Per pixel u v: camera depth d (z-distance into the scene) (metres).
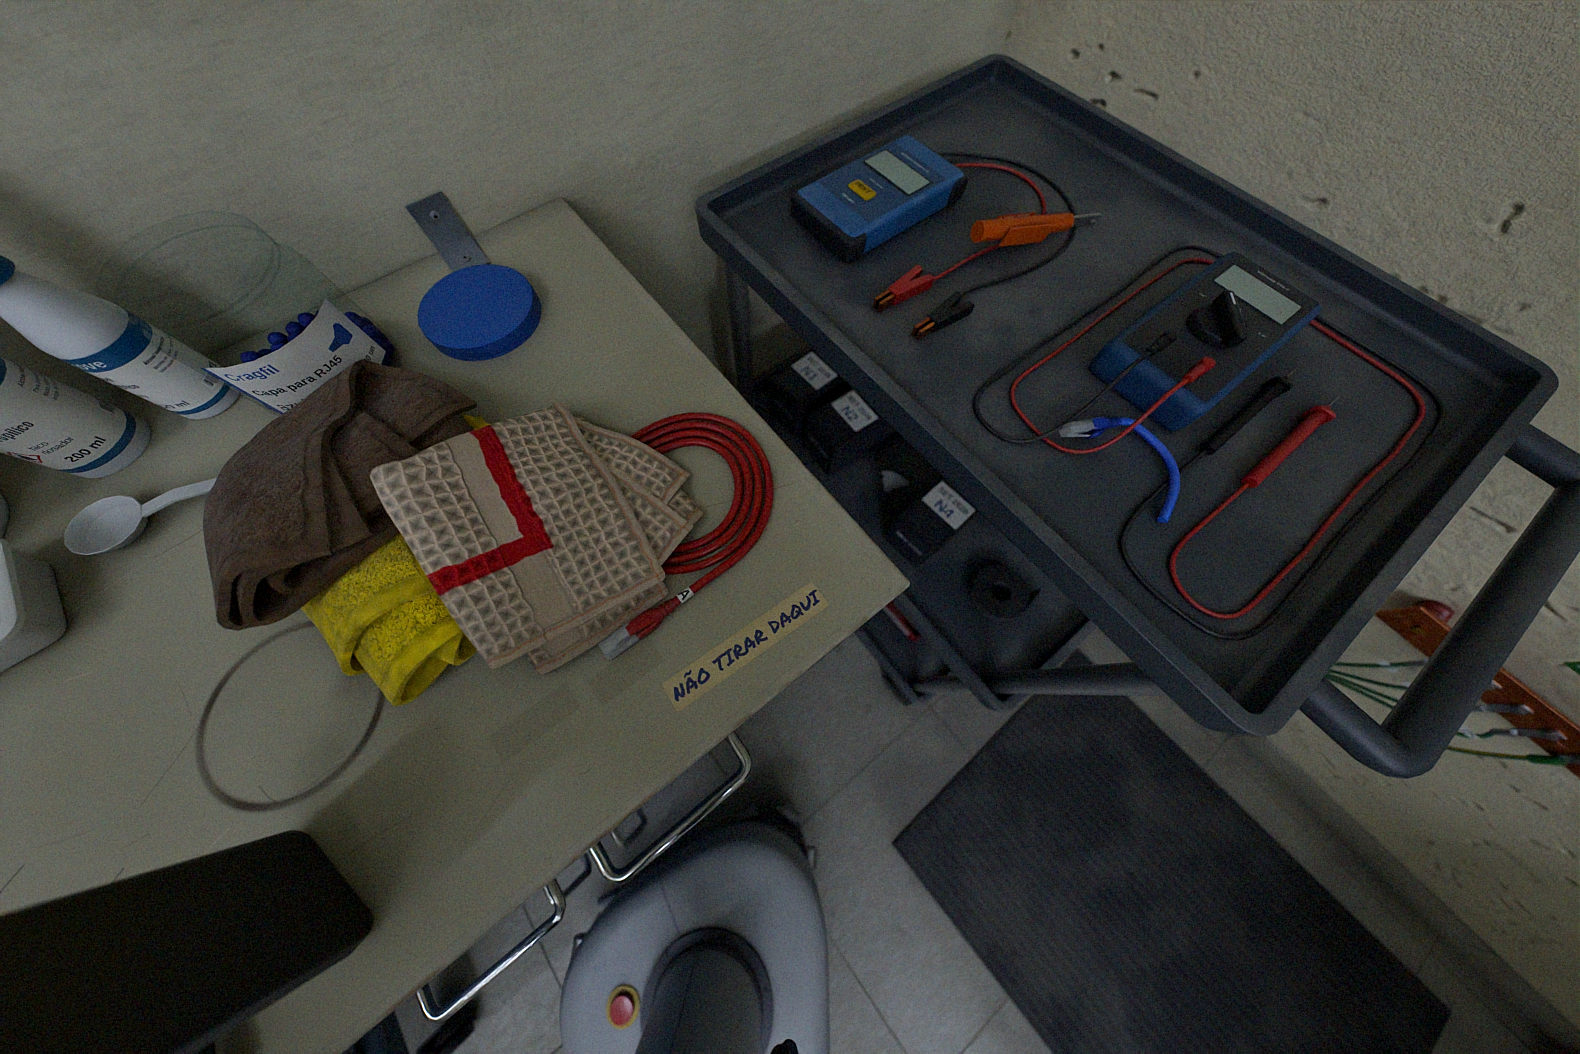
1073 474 0.356
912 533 0.591
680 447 0.328
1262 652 0.306
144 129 0.269
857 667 1.077
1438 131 0.414
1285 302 0.373
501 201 0.408
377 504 0.253
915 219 0.450
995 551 0.665
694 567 0.292
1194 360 0.352
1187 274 0.435
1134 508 0.345
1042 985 0.861
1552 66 0.360
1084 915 0.901
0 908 0.231
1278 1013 0.846
